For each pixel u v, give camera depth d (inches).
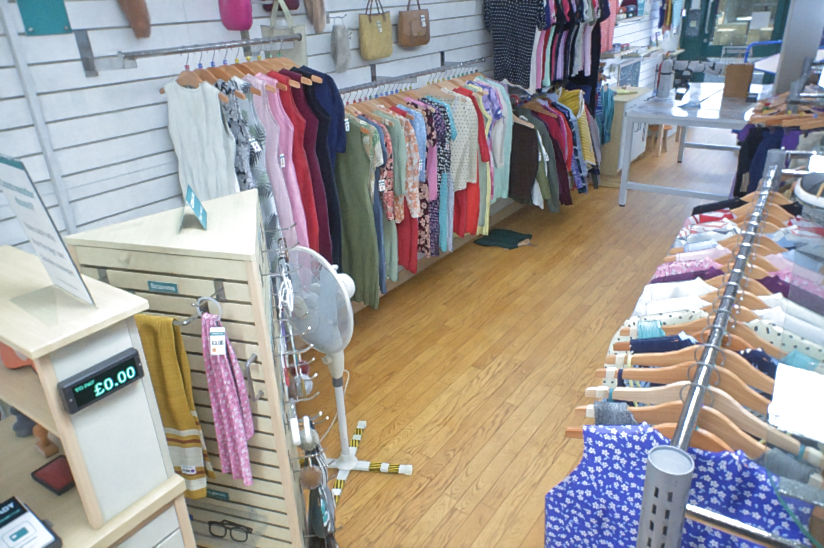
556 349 137.36
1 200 86.84
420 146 131.35
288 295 59.46
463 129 147.17
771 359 50.77
